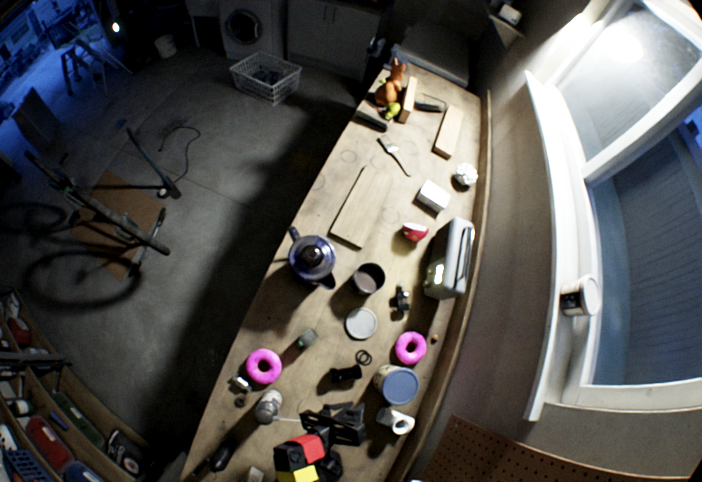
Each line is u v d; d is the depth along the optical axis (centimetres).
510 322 52.9
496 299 62.9
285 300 75.1
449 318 80.1
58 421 56.3
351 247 83.8
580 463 14.5
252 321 71.5
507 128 89.4
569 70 56.4
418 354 71.4
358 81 244.9
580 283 33.5
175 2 176.9
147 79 215.9
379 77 118.1
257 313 72.6
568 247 43.0
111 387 116.3
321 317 75.0
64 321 121.3
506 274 62.9
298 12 179.5
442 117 114.0
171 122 196.5
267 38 199.9
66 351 113.5
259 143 199.0
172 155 184.8
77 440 58.5
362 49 201.9
